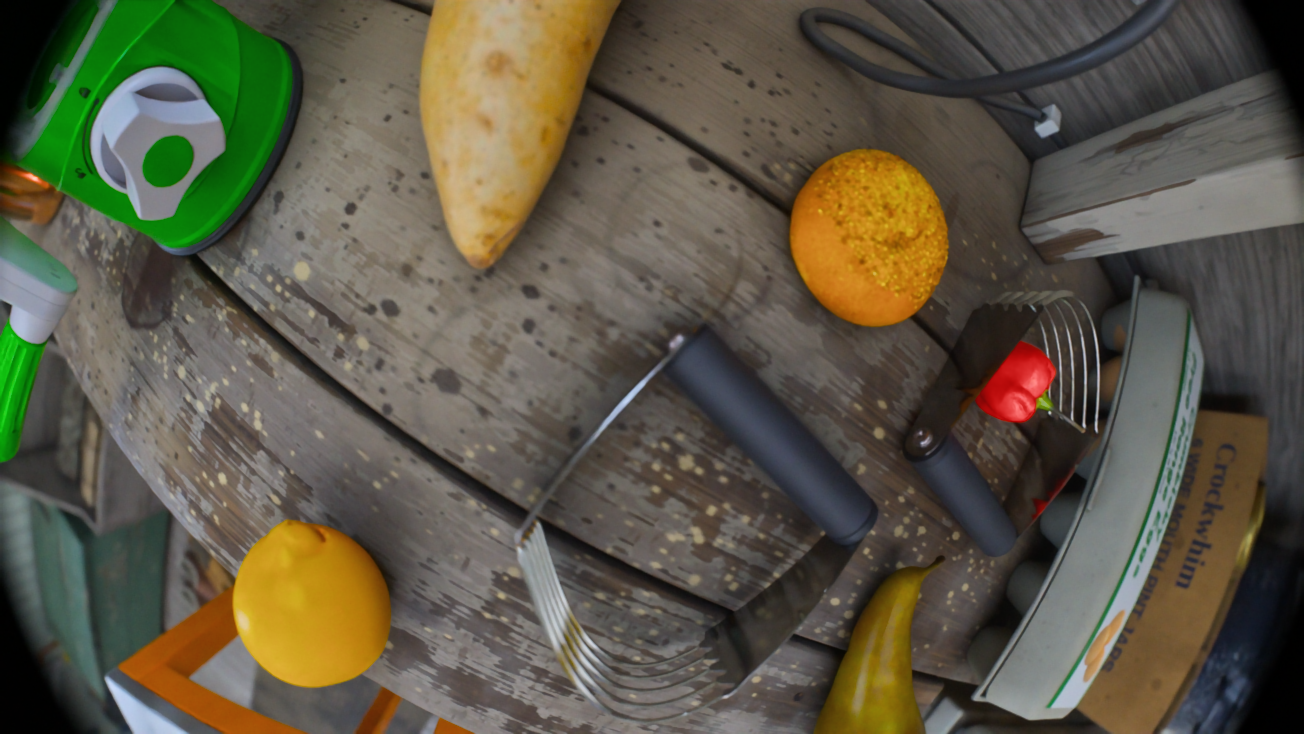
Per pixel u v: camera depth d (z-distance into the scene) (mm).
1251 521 115
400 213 138
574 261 148
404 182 137
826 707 155
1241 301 115
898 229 128
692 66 152
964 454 147
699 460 156
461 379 143
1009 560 188
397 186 137
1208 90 66
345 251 135
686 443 156
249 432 129
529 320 146
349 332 136
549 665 150
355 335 136
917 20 178
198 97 74
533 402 147
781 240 159
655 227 152
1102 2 85
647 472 154
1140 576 128
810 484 135
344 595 99
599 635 153
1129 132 109
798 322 161
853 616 170
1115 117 130
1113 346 189
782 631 130
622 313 151
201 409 123
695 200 154
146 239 113
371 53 131
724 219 156
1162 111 88
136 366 114
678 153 152
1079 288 193
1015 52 150
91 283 103
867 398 167
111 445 471
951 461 143
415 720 952
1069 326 191
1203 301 150
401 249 138
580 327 149
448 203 112
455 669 144
